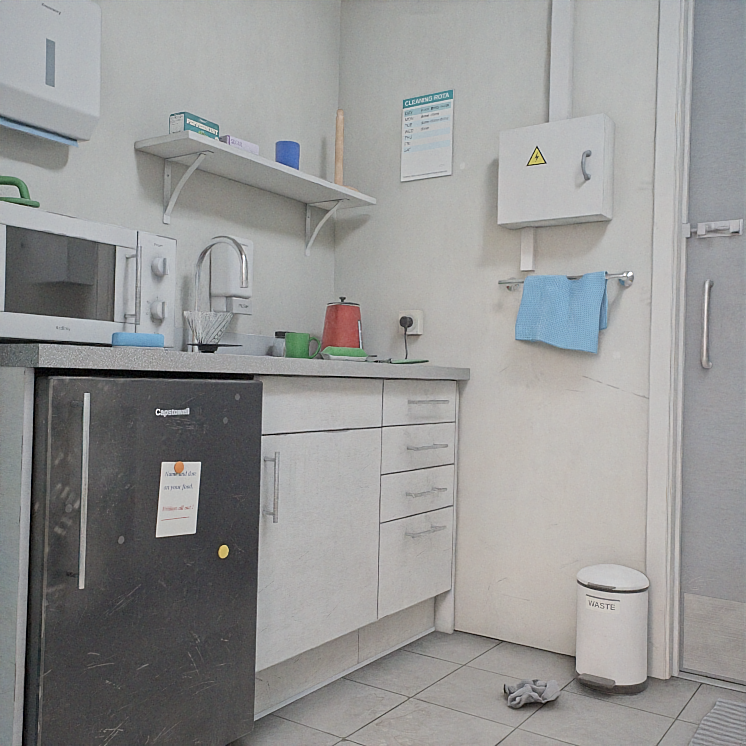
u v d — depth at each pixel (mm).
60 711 1410
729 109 2339
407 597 2453
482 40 2710
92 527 1456
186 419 1639
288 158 2529
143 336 1612
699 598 2358
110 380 1484
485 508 2671
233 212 2589
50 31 1893
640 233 2402
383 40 2937
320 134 2961
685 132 2380
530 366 2590
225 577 1741
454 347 2747
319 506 2079
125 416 1512
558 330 2435
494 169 2676
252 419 1803
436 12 2813
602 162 2362
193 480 1656
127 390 1515
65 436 1406
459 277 2742
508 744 1885
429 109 2814
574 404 2505
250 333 2664
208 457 1692
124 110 2229
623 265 2428
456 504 2732
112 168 2198
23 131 1962
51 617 1391
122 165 2226
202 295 2482
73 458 1421
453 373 2593
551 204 2448
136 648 1545
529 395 2590
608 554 2438
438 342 2783
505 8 2665
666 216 2349
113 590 1497
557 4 2519
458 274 2744
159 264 1770
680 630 2387
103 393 1470
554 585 2532
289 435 1973
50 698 1393
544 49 2585
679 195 2353
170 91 2365
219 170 2461
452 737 1914
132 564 1532
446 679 2281
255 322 2684
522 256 2584
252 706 1821
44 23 1880
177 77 2386
